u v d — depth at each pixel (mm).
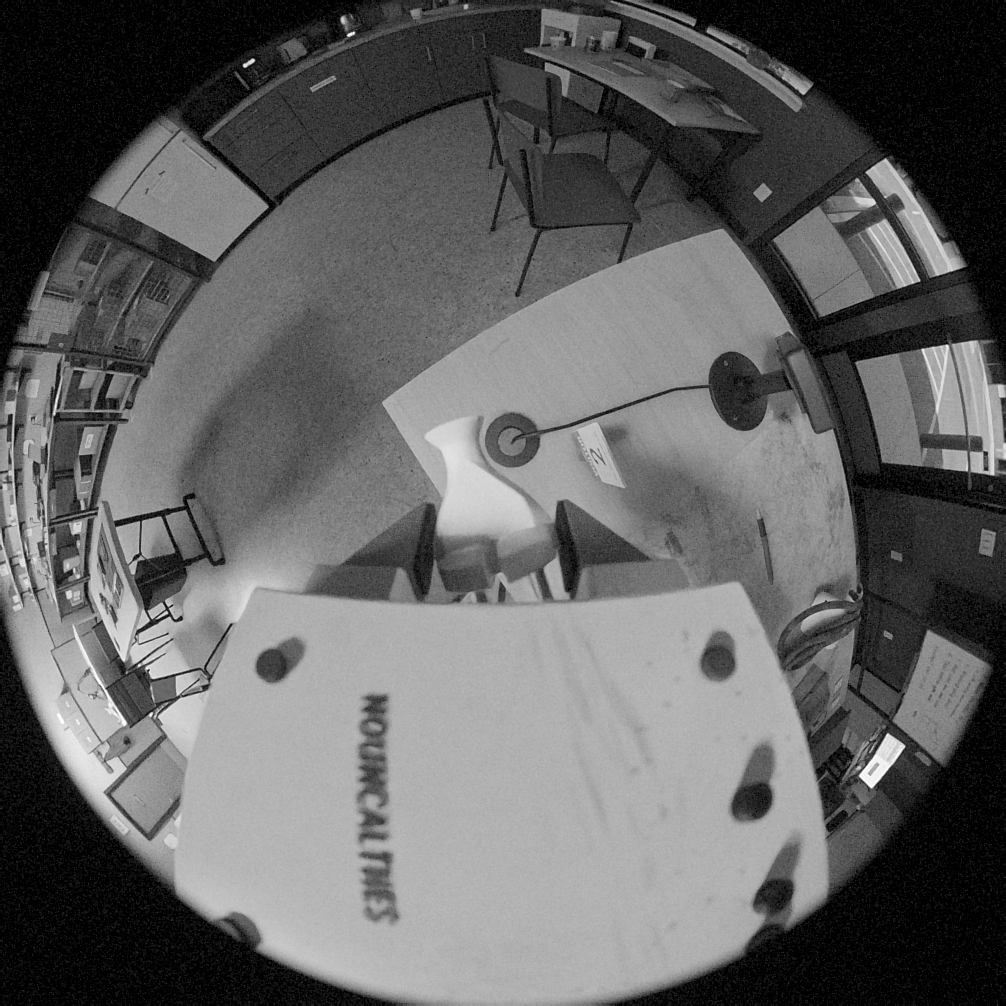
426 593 84
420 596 83
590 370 333
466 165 1072
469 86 758
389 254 1168
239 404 1275
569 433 343
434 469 351
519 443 1282
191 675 1593
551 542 83
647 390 334
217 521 1366
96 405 967
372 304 1207
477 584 75
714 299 312
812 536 351
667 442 341
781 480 341
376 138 1006
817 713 389
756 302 307
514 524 86
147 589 1170
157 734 1784
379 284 1192
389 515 1332
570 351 331
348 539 1352
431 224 1142
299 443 1298
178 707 1733
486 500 86
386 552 76
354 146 998
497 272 1181
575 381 335
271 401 1272
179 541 1400
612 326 325
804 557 356
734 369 317
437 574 1362
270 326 1217
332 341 1232
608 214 719
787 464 338
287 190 1038
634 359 330
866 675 1195
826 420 167
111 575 658
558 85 375
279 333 1223
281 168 796
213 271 1142
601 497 351
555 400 339
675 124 398
